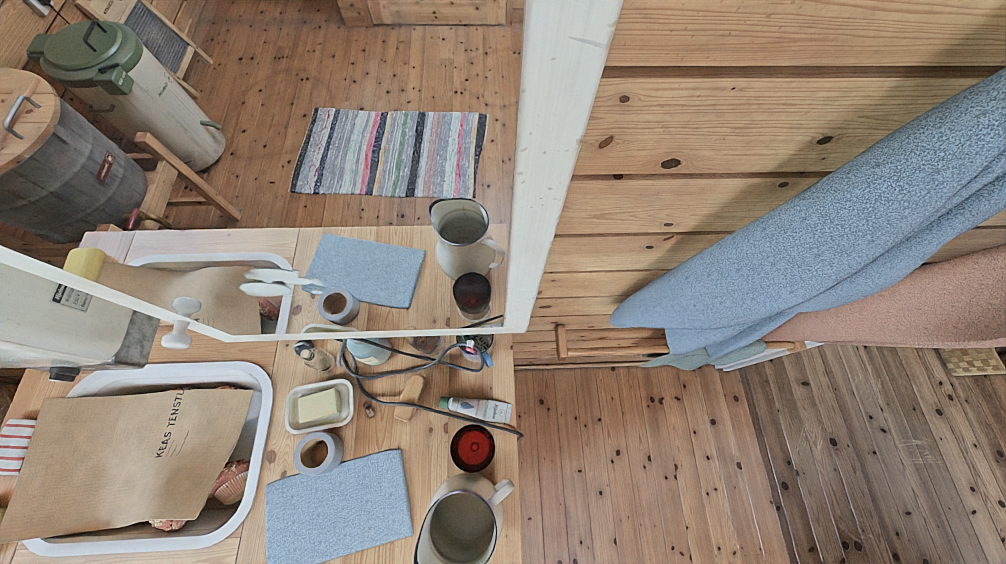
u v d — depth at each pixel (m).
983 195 0.332
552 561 1.394
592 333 1.157
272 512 0.692
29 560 0.659
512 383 0.798
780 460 1.548
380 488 0.714
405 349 0.818
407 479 0.724
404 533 0.689
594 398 1.618
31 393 0.761
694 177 0.462
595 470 1.513
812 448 1.570
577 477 1.501
